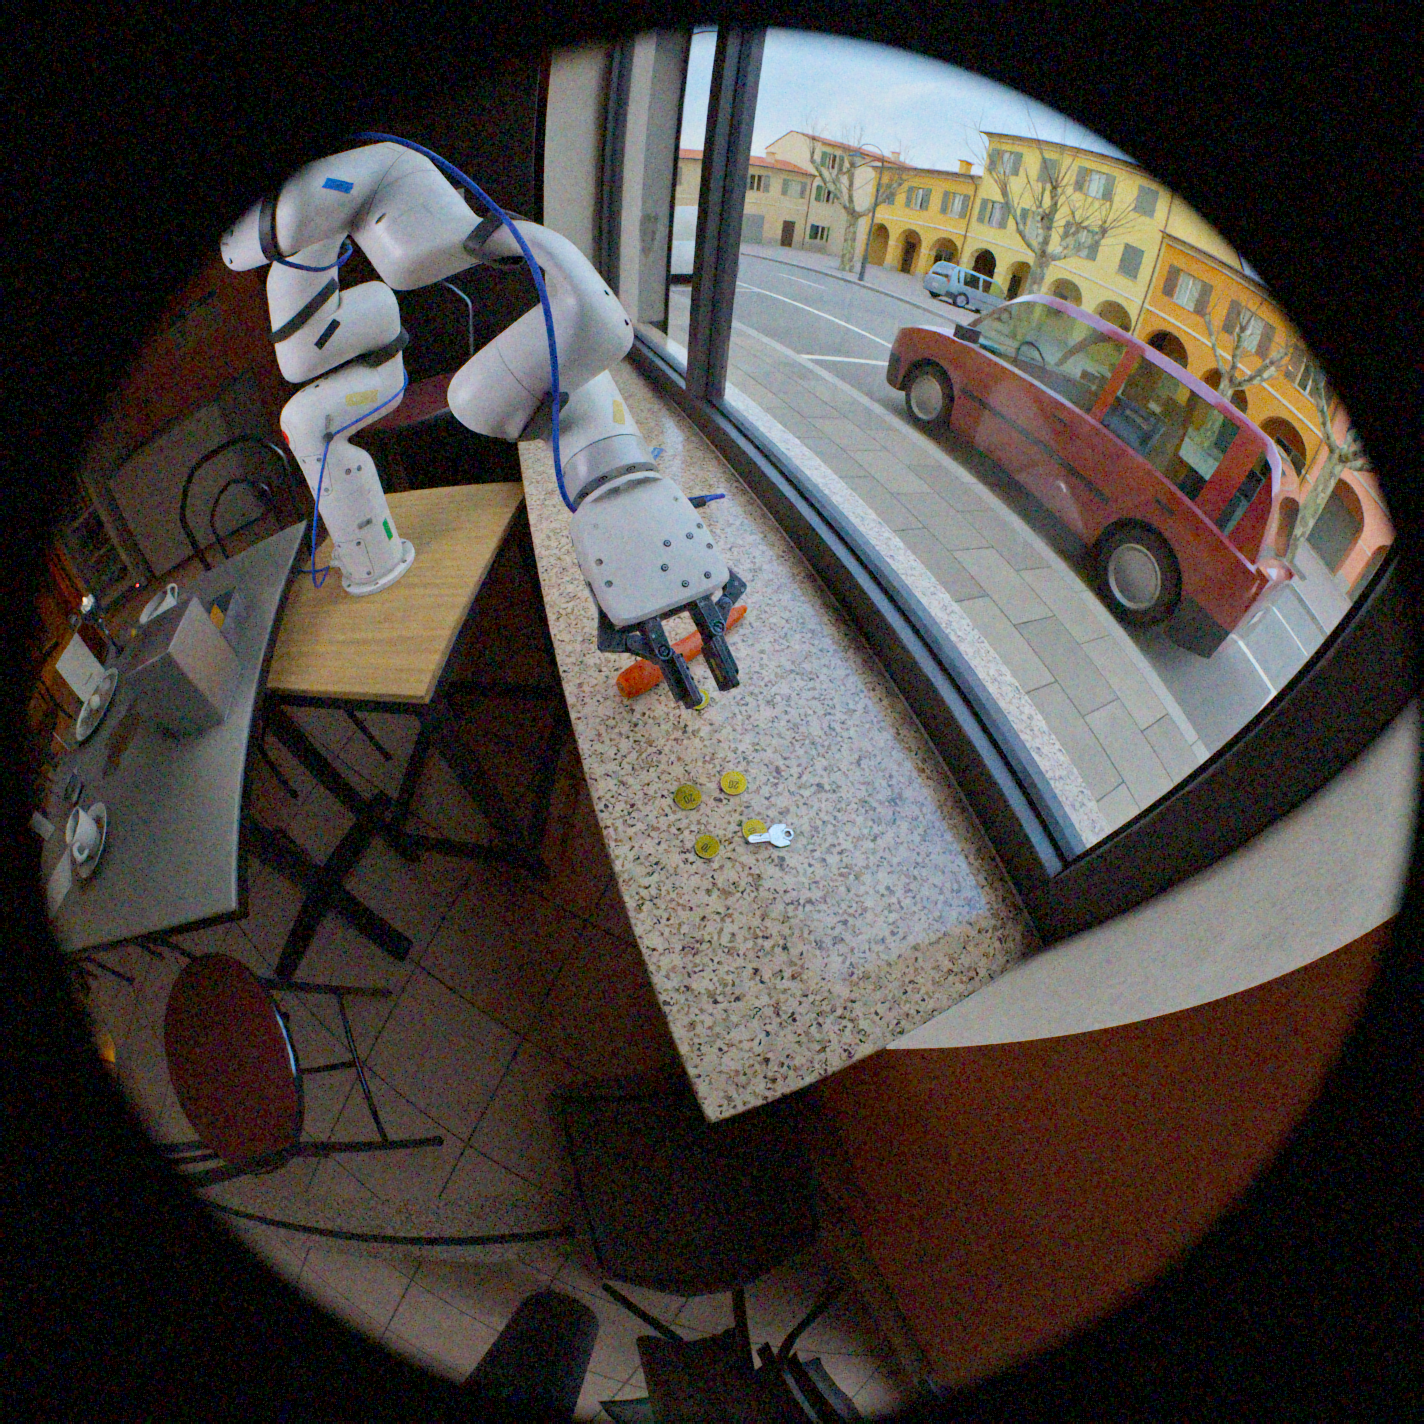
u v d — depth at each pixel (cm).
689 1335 57.0
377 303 32.7
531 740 129.4
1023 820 37.2
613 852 38.6
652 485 35.9
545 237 20.5
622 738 44.3
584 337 25.4
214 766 38.4
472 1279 58.8
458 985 93.6
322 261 22.2
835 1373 46.9
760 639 52.0
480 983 94.7
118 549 124.9
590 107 57.0
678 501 36.6
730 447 69.7
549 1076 85.6
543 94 52.8
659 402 86.6
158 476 120.5
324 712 127.7
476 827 114.7
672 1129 44.0
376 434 86.6
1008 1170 18.0
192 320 90.5
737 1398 24.1
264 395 168.9
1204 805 20.1
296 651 53.2
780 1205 42.7
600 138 68.8
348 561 55.5
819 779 43.6
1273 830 14.7
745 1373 30.9
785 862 39.3
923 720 46.9
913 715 48.4
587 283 23.2
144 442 115.7
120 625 143.2
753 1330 58.7
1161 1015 10.1
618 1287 65.1
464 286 94.5
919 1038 29.6
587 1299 61.5
